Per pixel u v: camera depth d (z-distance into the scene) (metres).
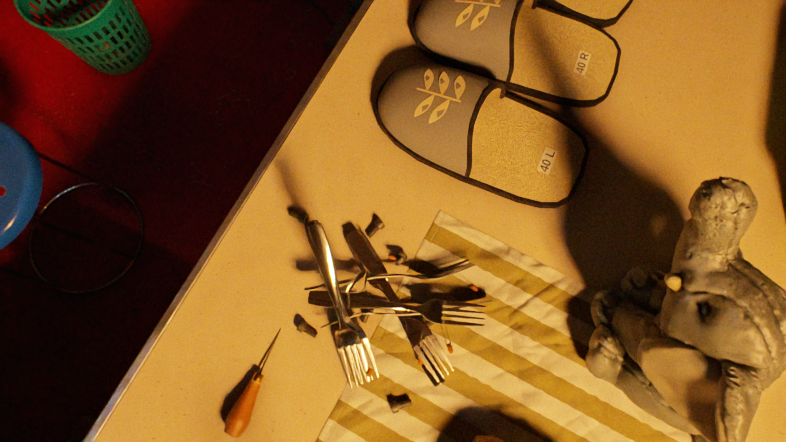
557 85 0.684
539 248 0.646
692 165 0.674
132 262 1.407
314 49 1.577
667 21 0.726
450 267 0.639
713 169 0.673
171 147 1.496
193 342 0.616
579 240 0.649
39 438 1.304
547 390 0.604
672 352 0.457
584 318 0.624
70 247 1.423
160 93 1.538
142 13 1.604
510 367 0.610
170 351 0.613
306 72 1.558
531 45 0.698
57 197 1.453
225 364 0.610
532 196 0.646
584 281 0.636
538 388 0.604
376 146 0.678
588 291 0.632
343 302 0.575
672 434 0.593
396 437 0.590
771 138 0.684
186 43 1.579
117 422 0.594
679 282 0.448
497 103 0.677
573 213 0.657
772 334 0.409
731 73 0.707
